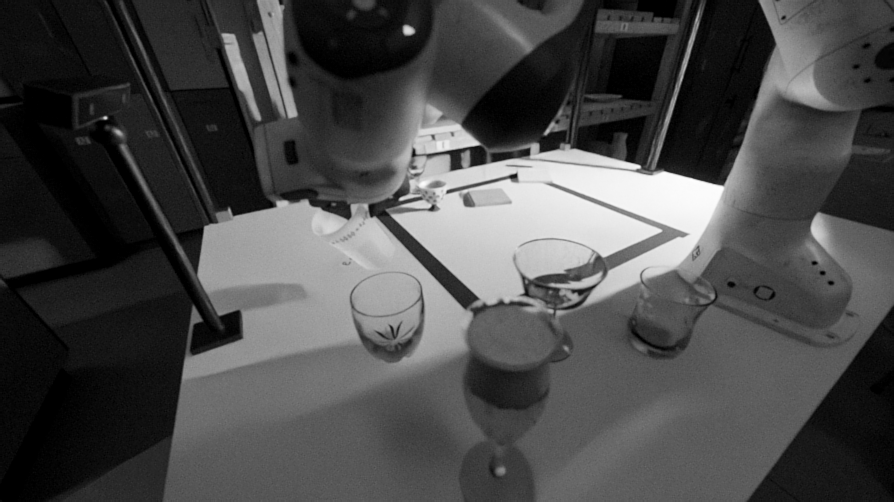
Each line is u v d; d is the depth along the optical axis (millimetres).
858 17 301
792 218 436
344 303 522
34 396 1073
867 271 571
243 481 304
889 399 1148
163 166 1993
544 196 897
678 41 1543
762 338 443
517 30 218
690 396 371
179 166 701
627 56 1798
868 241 658
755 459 313
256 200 2346
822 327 438
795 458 989
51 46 1582
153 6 1699
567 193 913
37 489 954
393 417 356
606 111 1486
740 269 479
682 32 1530
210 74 1928
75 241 1815
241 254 659
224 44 1001
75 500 647
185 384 397
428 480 302
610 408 360
